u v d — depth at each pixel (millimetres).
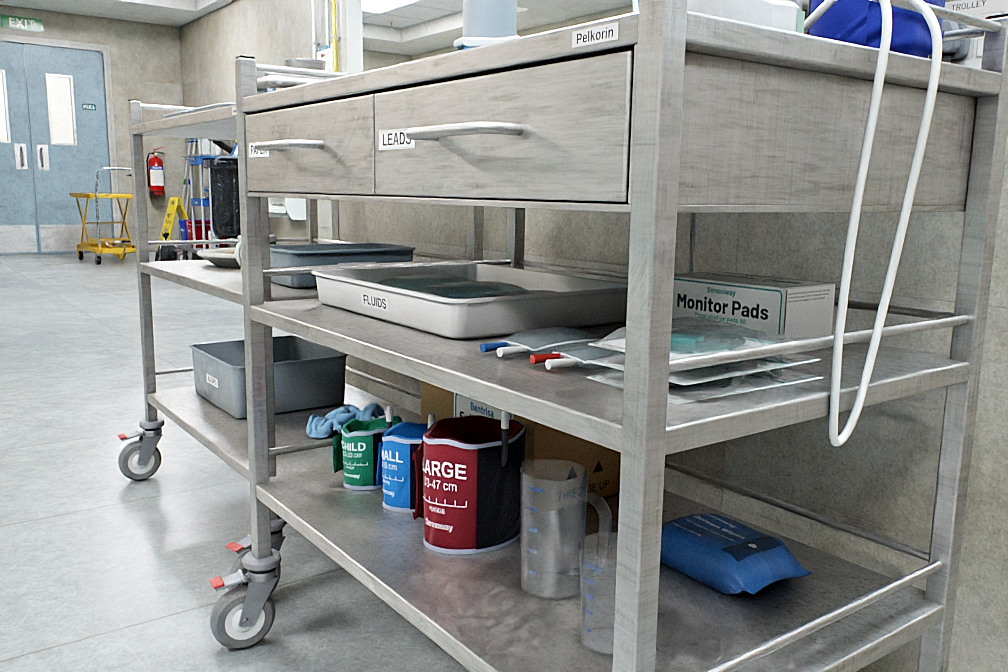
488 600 957
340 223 2348
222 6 8095
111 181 8997
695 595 978
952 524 947
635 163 607
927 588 976
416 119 845
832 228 1148
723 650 861
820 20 838
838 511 1178
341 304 1227
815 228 1169
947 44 973
